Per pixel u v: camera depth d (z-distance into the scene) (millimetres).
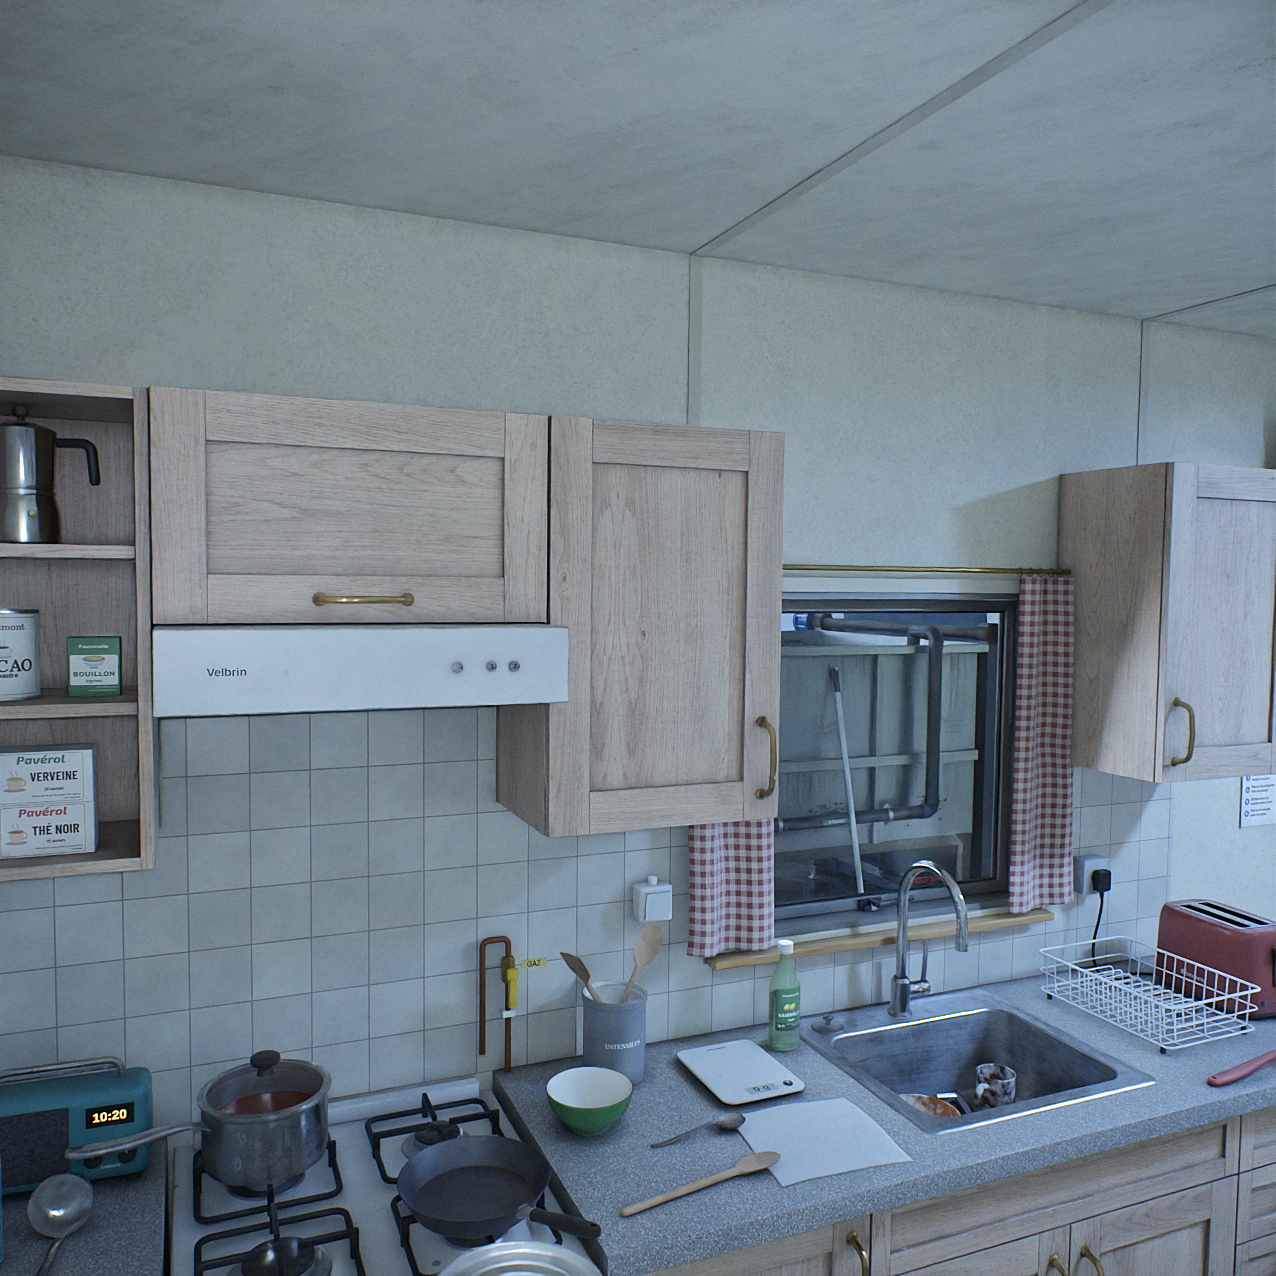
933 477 2337
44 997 1703
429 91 1396
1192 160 1595
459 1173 1618
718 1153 1727
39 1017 1702
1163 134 1505
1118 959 2630
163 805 1756
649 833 2107
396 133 1529
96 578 1686
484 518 1636
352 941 1890
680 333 2080
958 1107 2221
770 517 1824
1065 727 2451
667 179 1692
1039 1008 2333
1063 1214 1845
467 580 1623
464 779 1953
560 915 2043
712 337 2108
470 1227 1447
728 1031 2196
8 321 1638
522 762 1823
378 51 1292
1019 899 2424
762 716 1837
